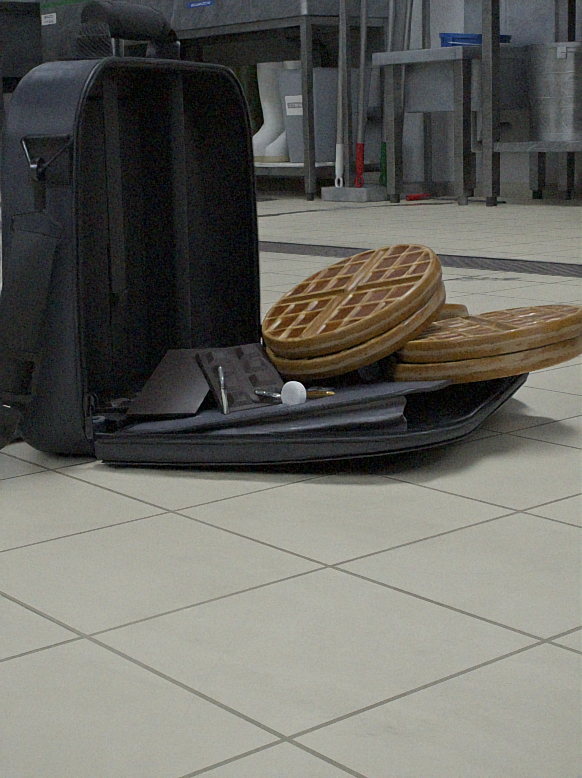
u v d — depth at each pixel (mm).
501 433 1252
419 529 968
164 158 1389
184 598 841
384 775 606
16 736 657
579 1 4575
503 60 4527
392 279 1260
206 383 1239
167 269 1410
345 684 705
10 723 671
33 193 1117
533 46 4226
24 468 1178
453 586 848
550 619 787
